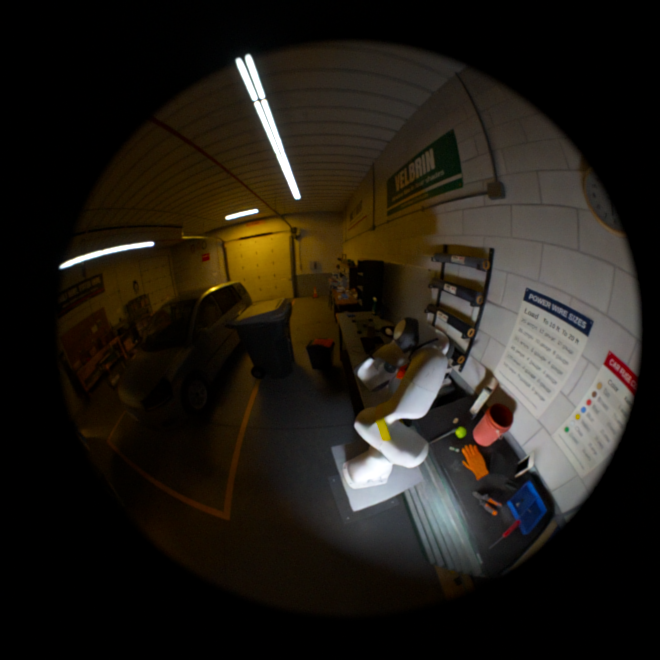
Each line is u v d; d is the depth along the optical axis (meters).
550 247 0.290
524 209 0.347
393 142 1.197
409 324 0.455
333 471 1.214
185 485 0.591
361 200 3.053
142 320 3.024
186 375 1.373
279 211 4.841
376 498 0.429
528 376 0.485
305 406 1.983
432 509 0.424
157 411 0.833
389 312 2.398
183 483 0.597
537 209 0.273
